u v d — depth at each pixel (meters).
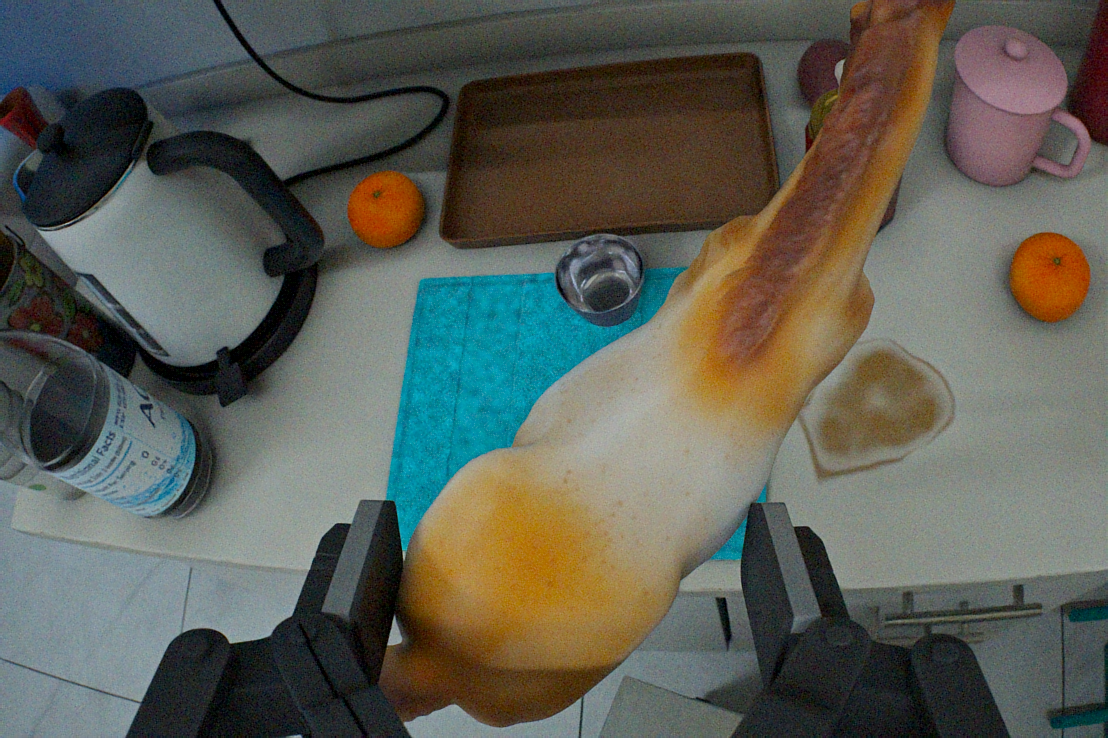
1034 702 1.110
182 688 0.119
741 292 0.157
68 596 1.571
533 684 0.153
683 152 0.654
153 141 0.510
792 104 0.658
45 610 1.569
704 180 0.638
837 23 0.662
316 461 0.609
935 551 0.486
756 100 0.659
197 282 0.572
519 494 0.152
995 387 0.521
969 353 0.536
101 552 1.601
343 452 0.608
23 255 0.559
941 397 0.528
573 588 0.148
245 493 0.611
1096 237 0.548
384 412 0.615
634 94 0.691
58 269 0.779
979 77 0.512
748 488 0.168
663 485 0.156
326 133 0.758
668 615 0.860
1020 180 0.576
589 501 0.153
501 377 0.602
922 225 0.586
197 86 0.788
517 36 0.717
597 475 0.155
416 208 0.652
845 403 0.542
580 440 0.159
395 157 0.723
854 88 0.148
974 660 0.123
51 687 1.483
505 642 0.150
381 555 0.159
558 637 0.149
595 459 0.157
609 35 0.708
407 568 0.164
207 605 1.498
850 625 0.133
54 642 1.529
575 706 1.287
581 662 0.152
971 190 0.589
